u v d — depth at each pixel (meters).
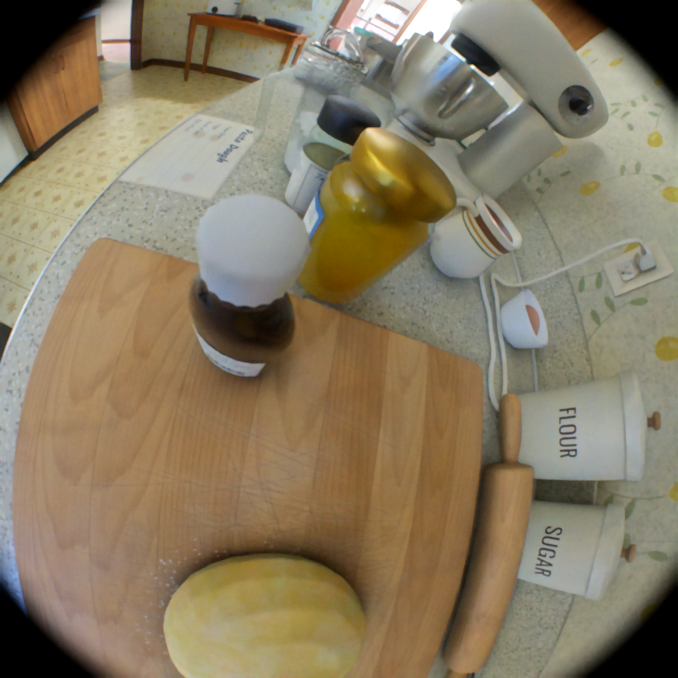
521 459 0.220
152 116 1.058
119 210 0.127
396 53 0.336
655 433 0.132
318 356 0.152
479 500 0.204
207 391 0.117
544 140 0.234
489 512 0.174
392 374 0.173
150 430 0.098
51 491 0.057
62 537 0.051
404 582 0.127
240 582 0.072
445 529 0.156
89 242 0.112
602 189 0.242
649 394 0.155
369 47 0.329
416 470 0.160
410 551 0.138
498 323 0.295
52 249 0.647
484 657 0.090
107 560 0.060
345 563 0.118
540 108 0.190
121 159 0.903
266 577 0.078
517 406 0.208
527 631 0.128
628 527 0.114
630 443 0.110
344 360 0.159
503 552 0.144
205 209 0.161
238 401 0.123
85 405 0.083
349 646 0.064
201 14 0.656
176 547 0.083
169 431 0.102
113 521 0.072
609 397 0.147
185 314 0.122
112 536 0.068
